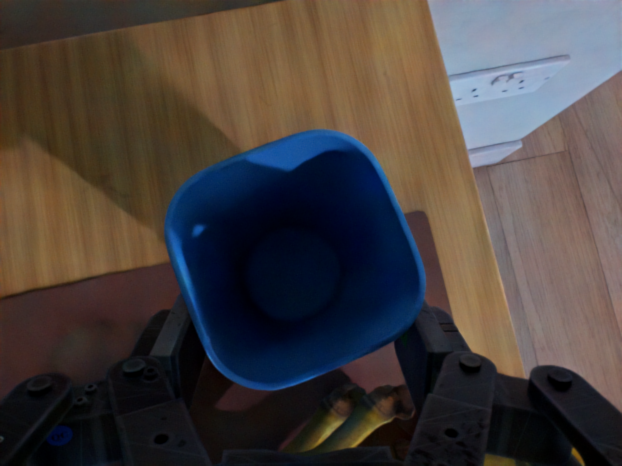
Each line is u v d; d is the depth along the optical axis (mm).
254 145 242
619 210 1046
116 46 245
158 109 242
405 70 251
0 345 222
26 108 238
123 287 228
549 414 102
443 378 108
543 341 1000
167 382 106
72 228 232
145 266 231
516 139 929
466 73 540
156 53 245
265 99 245
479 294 237
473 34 453
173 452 81
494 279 239
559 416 99
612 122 1072
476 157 941
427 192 243
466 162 246
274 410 224
